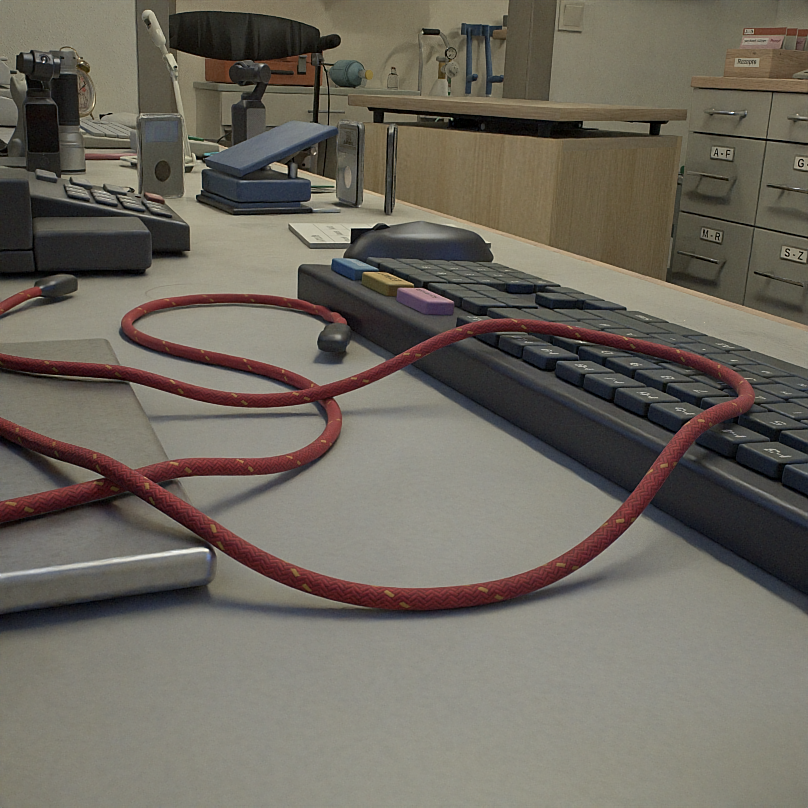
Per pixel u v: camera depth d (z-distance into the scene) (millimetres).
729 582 288
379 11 4892
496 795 198
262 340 521
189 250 736
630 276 738
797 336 580
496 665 242
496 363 419
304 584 261
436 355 462
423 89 5098
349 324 548
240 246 791
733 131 2718
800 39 2723
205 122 4532
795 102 2515
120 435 343
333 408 403
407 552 298
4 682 227
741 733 221
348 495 336
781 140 2569
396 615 263
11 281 633
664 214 2630
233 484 340
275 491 336
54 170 1113
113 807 190
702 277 2879
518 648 250
